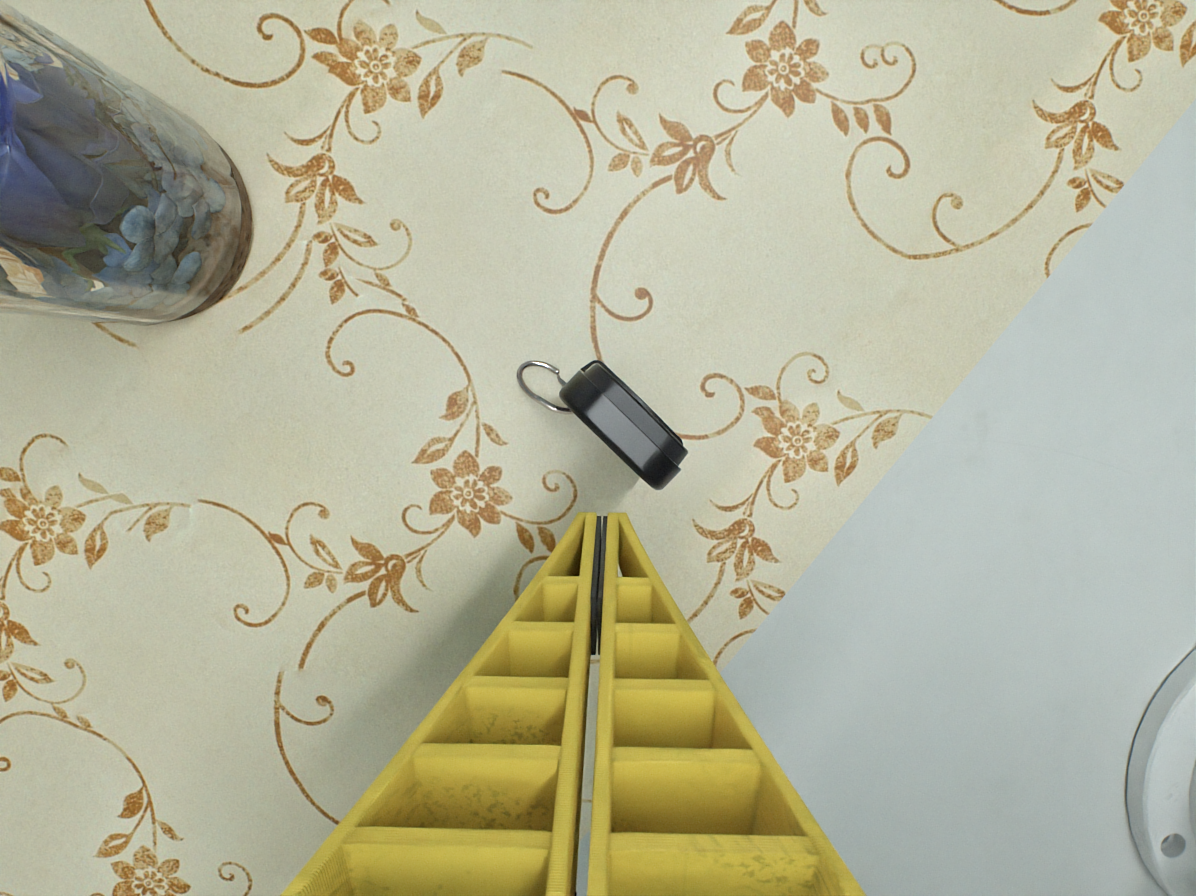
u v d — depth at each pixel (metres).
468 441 0.258
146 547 0.258
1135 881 0.288
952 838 0.283
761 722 0.276
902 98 0.249
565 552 0.161
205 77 0.242
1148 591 0.274
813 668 0.274
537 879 0.100
